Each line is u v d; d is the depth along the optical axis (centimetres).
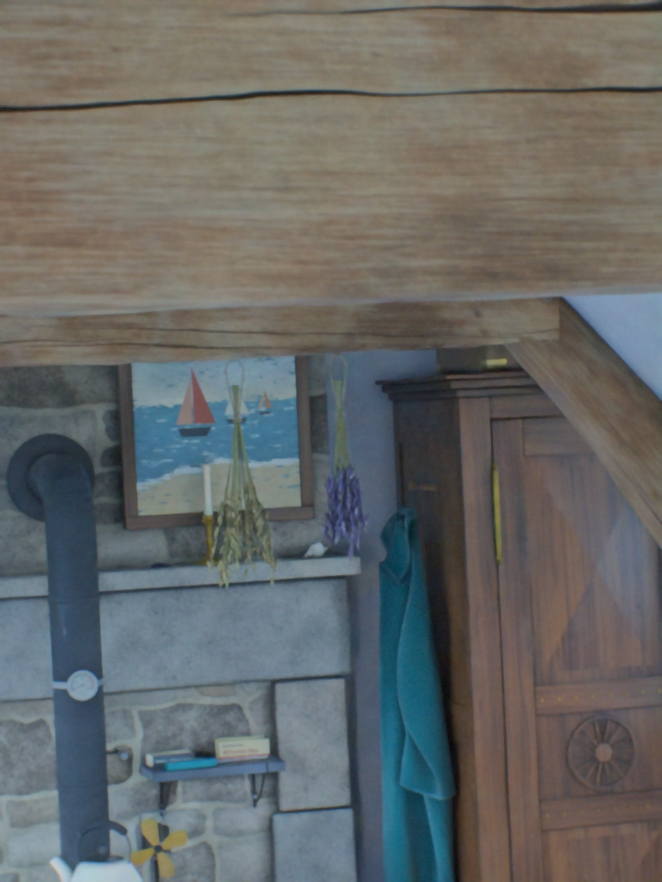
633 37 104.6
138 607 585.9
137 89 99.9
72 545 549.9
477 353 599.1
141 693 589.6
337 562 594.1
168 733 591.6
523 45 103.5
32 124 99.2
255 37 101.1
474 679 583.1
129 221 100.0
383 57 102.2
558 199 104.0
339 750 600.9
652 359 371.8
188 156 100.5
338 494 381.7
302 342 368.2
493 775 584.5
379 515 638.5
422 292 102.9
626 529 595.1
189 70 100.5
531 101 103.6
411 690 595.3
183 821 592.6
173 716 591.9
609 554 593.2
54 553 551.1
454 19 102.8
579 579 591.0
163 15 100.3
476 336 376.1
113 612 584.1
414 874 601.5
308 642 598.1
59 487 553.5
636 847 596.1
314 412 602.3
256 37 101.1
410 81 102.4
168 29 100.2
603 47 104.3
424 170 102.5
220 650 591.7
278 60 101.3
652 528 393.5
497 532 583.3
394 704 602.2
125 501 586.2
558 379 379.8
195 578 583.8
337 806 601.7
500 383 581.9
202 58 100.6
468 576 582.8
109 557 587.4
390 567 603.0
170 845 556.3
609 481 594.2
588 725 592.9
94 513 556.2
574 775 591.1
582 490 592.0
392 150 102.3
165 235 100.4
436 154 102.8
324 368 603.0
